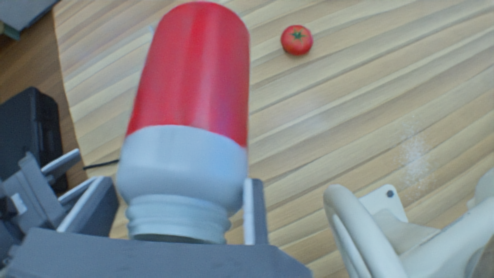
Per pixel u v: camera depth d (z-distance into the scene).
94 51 0.647
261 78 0.585
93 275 0.083
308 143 0.558
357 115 0.552
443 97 0.531
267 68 0.586
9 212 0.278
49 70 1.723
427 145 0.526
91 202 0.135
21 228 0.295
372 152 0.540
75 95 0.639
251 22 0.603
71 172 1.601
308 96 0.568
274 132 0.568
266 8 0.603
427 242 0.246
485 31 0.531
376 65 0.558
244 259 0.092
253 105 0.580
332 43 0.575
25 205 0.310
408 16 0.561
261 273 0.087
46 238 0.094
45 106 1.518
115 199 0.161
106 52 0.642
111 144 0.610
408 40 0.555
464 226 0.230
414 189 0.519
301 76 0.575
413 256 0.238
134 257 0.091
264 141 0.569
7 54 1.827
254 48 0.594
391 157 0.533
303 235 0.538
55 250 0.089
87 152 0.616
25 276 0.078
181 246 0.096
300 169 0.554
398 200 0.511
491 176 0.243
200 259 0.092
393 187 0.516
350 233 0.192
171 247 0.096
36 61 1.756
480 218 0.224
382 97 0.549
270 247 0.097
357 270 0.284
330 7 0.585
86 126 0.624
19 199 0.310
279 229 0.545
